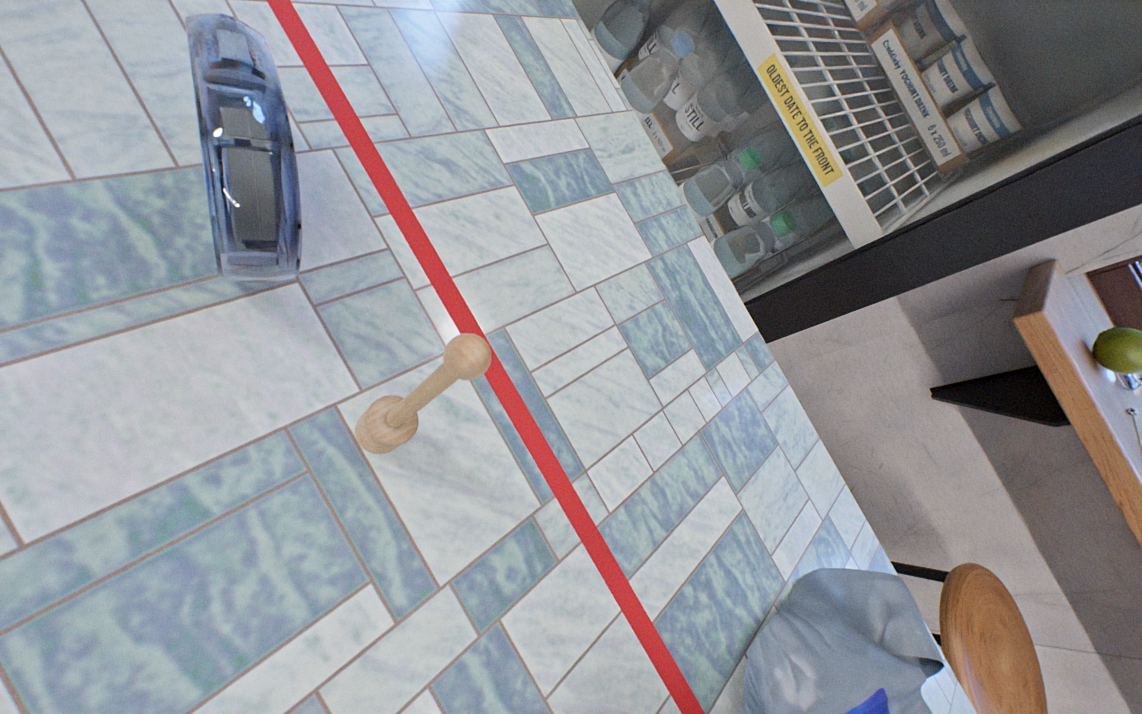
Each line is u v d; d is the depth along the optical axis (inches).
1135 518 25.98
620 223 13.07
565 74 13.77
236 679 6.22
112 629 5.77
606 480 10.26
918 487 43.92
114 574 5.91
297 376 7.67
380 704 6.95
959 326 36.90
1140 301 34.79
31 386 6.02
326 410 7.75
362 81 10.02
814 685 10.68
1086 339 28.73
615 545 9.89
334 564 7.17
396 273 9.12
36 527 5.69
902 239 16.46
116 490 6.15
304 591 6.88
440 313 9.36
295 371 7.68
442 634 7.66
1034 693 32.57
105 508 6.05
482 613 8.09
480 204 10.70
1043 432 35.84
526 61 13.03
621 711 8.87
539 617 8.59
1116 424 26.12
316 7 9.97
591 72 14.48
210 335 7.21
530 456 9.46
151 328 6.85
